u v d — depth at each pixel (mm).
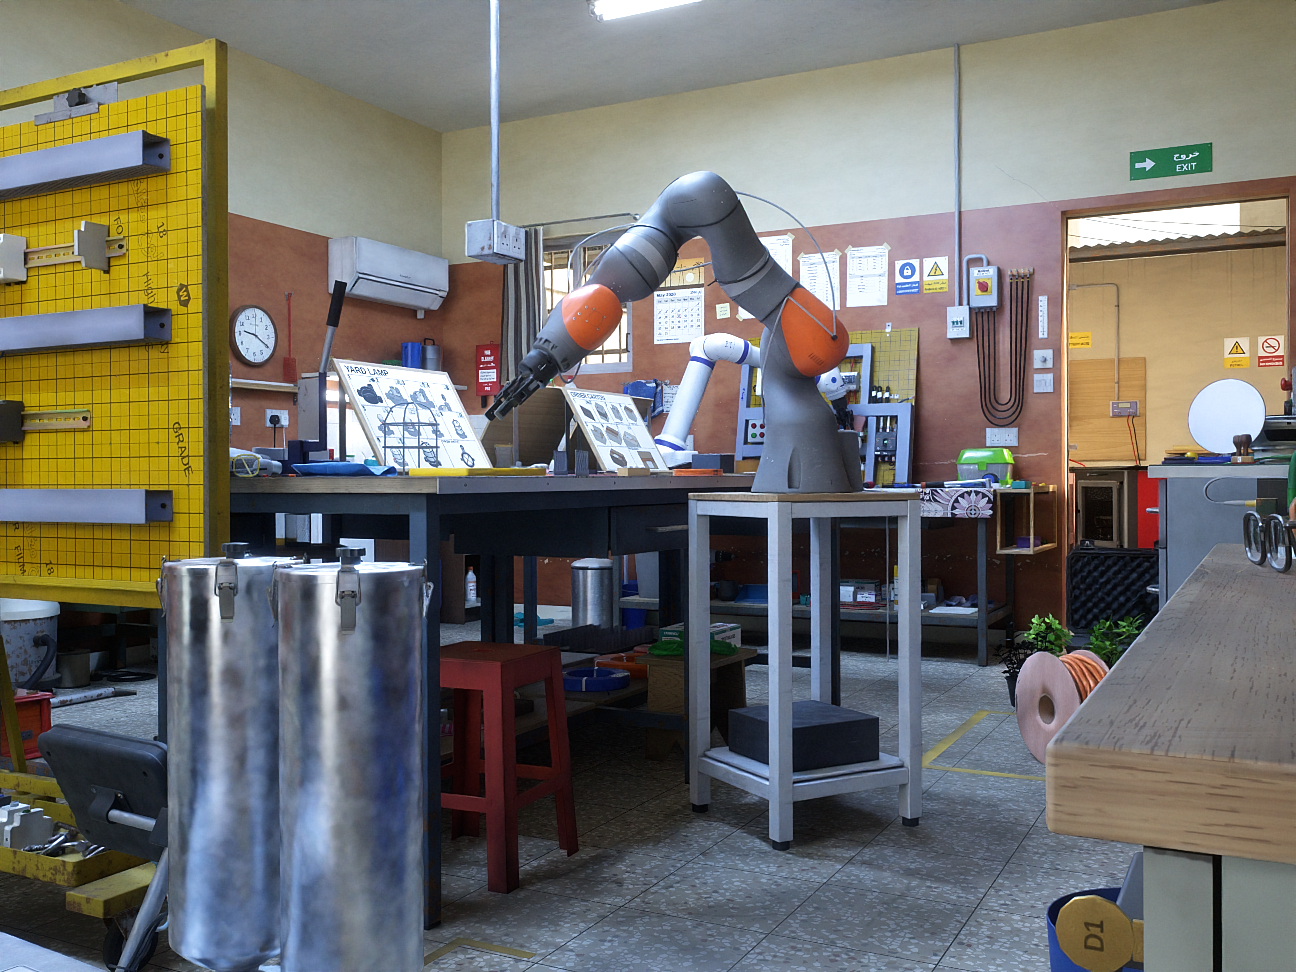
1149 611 4999
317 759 1239
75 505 2170
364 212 6681
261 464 2746
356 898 1240
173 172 2134
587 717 3305
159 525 2156
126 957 1516
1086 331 8426
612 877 2466
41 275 2301
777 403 2850
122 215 2196
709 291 6480
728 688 3617
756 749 2834
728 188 2661
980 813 2921
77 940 2141
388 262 6553
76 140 2252
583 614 6115
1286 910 294
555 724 2592
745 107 6378
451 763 2702
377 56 5969
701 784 2932
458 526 3006
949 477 5887
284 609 1264
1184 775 291
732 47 5866
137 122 2176
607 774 3320
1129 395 8281
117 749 1629
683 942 2120
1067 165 5626
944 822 2846
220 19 5479
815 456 2793
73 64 5064
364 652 1243
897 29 5639
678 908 2287
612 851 2637
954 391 5874
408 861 1279
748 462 4264
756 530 3869
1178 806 291
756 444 6217
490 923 2214
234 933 1347
